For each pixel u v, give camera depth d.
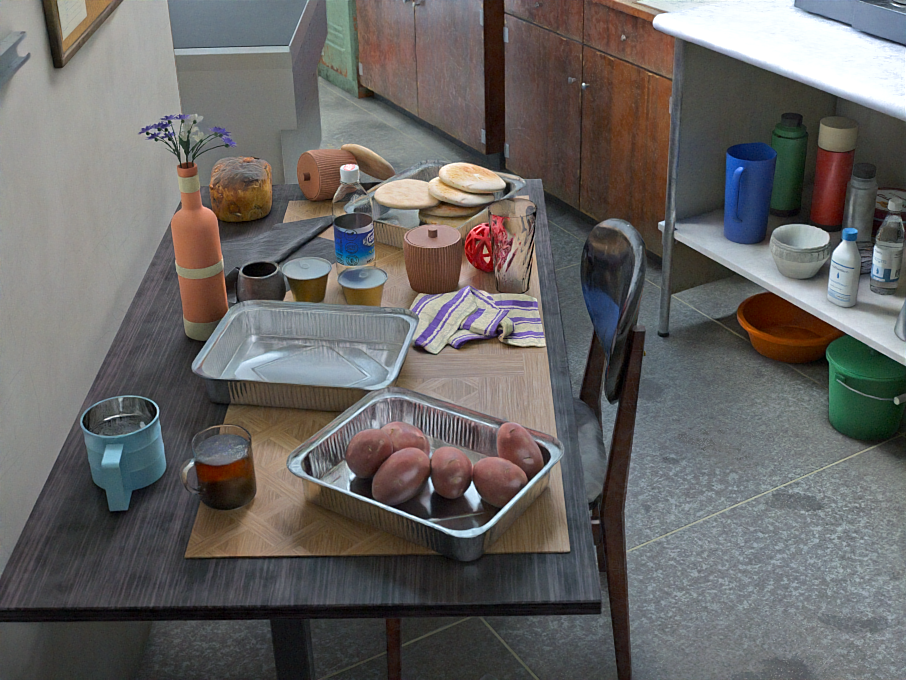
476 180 2.546
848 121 3.326
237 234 2.542
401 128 5.148
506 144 4.503
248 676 2.481
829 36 3.013
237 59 3.634
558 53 4.076
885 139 3.528
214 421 1.946
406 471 1.719
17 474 1.860
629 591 2.673
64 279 2.095
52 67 2.050
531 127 4.333
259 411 1.963
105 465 1.712
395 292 2.300
